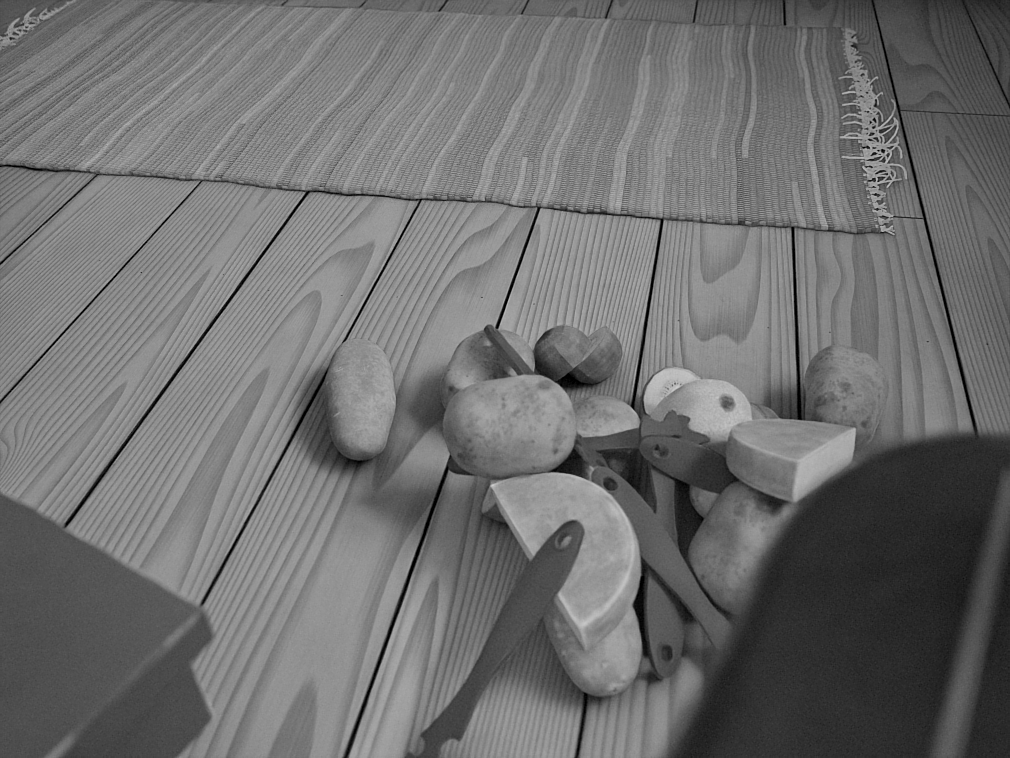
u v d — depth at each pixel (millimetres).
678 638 659
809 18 1588
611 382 898
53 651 385
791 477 626
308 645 688
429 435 851
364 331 974
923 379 883
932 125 1274
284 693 659
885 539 190
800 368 902
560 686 655
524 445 676
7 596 407
